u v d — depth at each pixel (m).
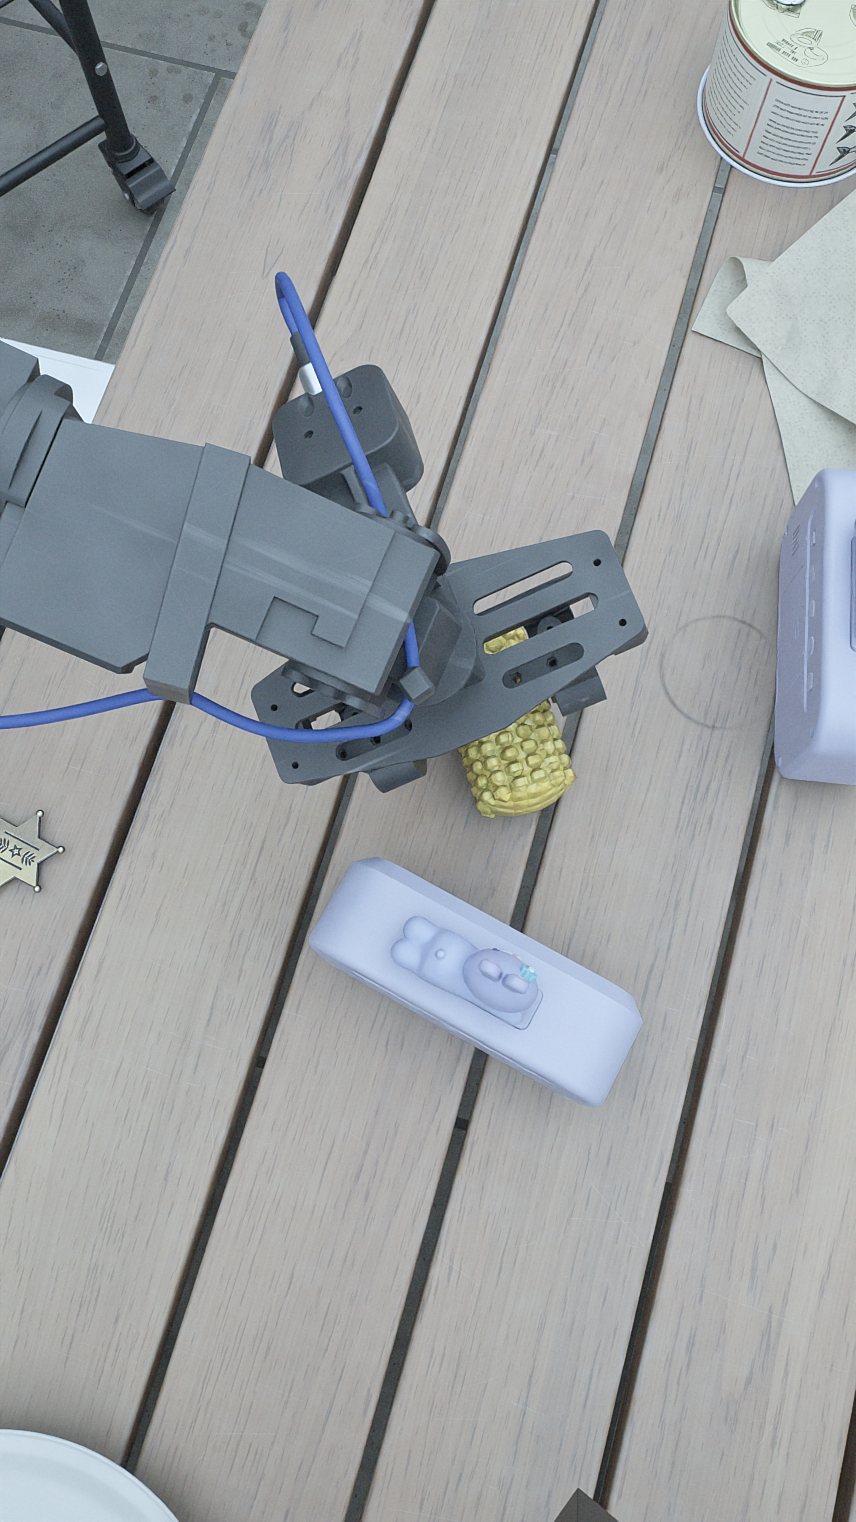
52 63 1.591
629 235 0.639
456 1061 0.525
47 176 1.543
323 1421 0.487
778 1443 0.484
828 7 0.602
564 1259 0.503
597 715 0.567
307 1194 0.511
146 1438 0.487
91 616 0.312
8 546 0.311
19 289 1.498
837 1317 0.496
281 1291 0.500
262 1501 0.480
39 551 0.309
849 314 0.609
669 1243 0.505
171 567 0.315
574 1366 0.492
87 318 1.486
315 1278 0.502
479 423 0.609
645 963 0.536
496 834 0.552
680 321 1.480
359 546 0.322
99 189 1.537
